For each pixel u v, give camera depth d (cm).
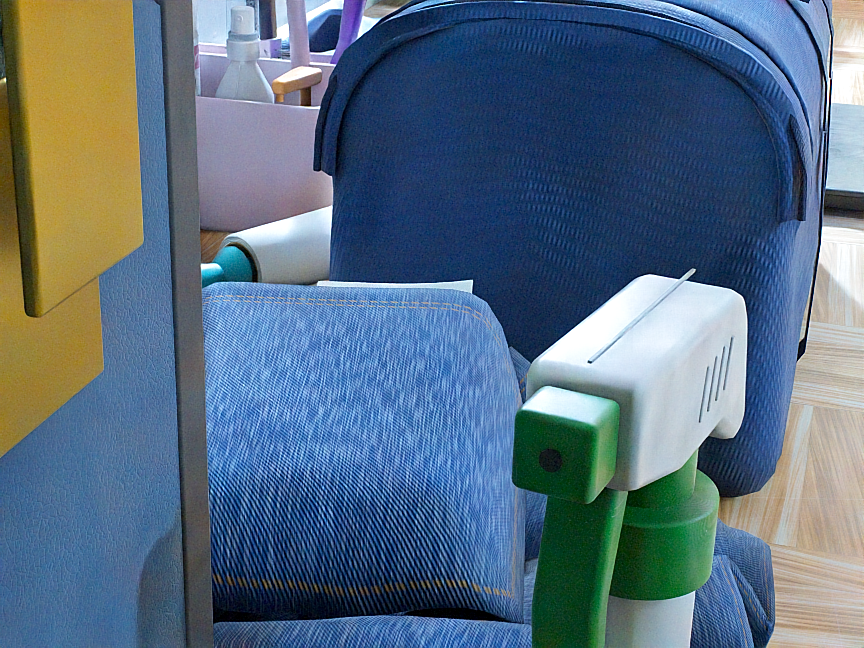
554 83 72.8
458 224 76.5
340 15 159.7
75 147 22.3
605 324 30.7
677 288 33.1
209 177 114.6
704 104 71.8
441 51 73.8
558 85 72.8
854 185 123.8
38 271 21.7
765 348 75.5
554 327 77.4
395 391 57.6
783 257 73.9
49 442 25.2
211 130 112.9
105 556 27.8
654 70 71.5
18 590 24.8
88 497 26.8
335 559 52.9
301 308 62.3
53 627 26.2
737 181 72.7
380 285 66.0
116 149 23.5
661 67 71.4
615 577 32.5
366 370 58.7
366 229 78.2
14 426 23.6
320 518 52.9
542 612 29.9
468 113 74.4
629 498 32.4
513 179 74.8
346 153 77.2
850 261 114.3
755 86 70.7
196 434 31.1
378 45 74.5
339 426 55.8
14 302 23.1
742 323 33.8
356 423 56.0
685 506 32.5
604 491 29.1
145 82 26.9
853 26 195.6
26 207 21.3
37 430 24.8
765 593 55.7
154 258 28.2
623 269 75.3
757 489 79.3
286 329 61.0
